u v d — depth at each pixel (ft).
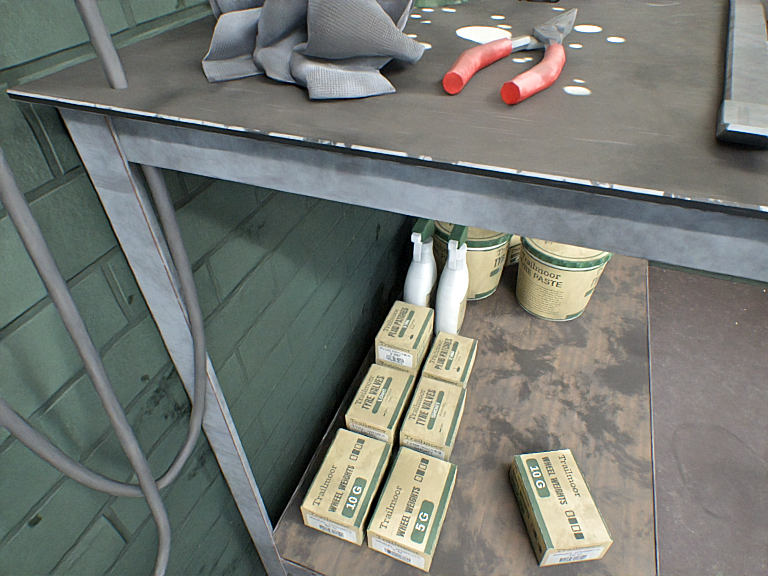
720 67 1.025
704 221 0.720
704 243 0.740
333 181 0.912
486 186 0.808
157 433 1.757
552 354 3.552
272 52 1.030
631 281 4.148
